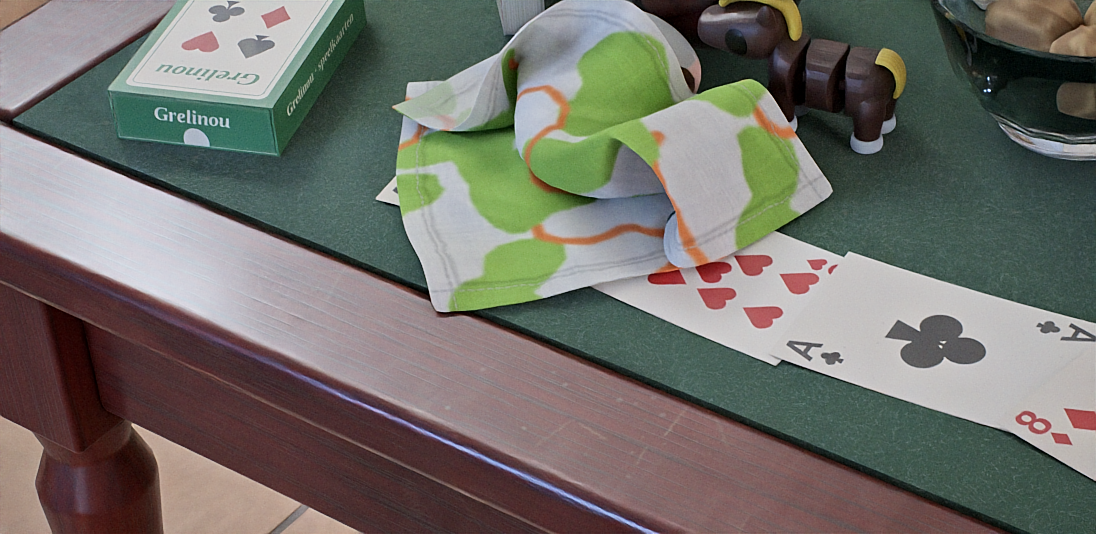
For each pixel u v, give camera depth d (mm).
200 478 1780
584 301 725
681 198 723
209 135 805
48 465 915
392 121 816
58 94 843
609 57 777
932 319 707
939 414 672
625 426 675
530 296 725
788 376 690
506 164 777
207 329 727
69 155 809
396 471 785
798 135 794
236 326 725
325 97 831
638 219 753
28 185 795
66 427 878
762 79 824
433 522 788
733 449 664
